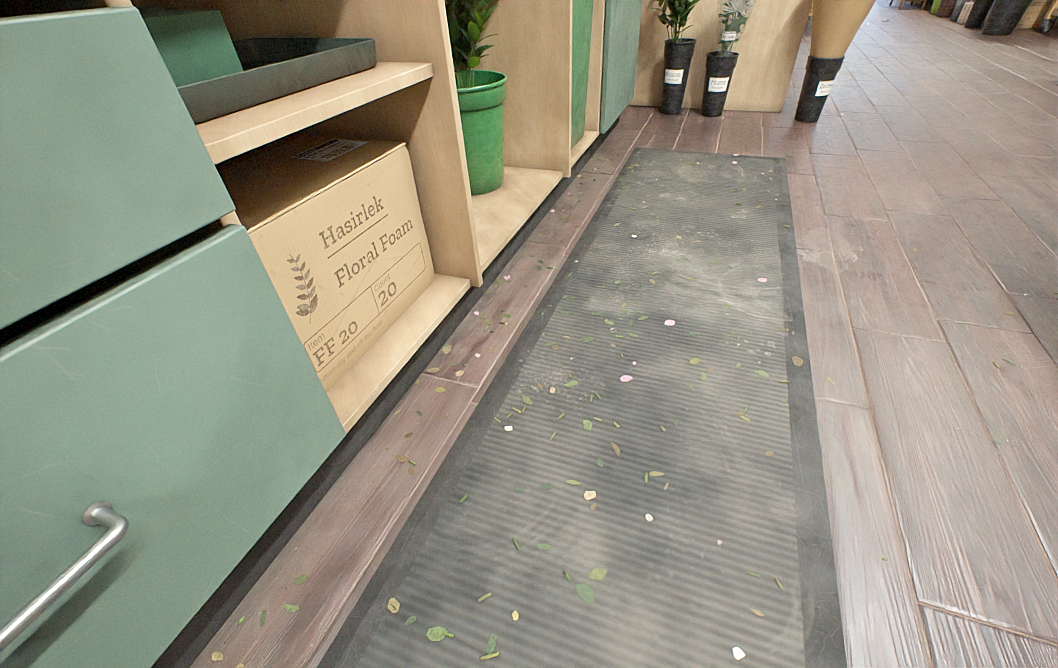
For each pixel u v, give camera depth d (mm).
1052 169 1531
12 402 296
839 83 2565
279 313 479
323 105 513
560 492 678
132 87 323
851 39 1819
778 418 768
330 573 605
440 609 562
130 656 401
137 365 361
